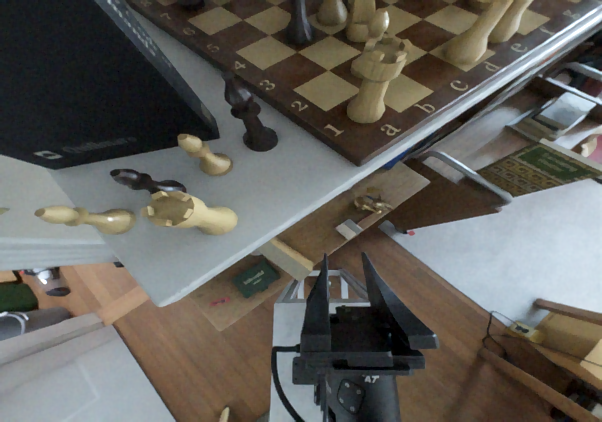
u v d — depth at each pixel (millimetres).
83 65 93
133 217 146
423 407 1125
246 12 196
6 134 120
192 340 1261
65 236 470
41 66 90
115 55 92
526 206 1456
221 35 187
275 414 474
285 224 145
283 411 475
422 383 1159
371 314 201
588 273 1307
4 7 70
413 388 1153
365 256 229
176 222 95
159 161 163
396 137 147
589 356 957
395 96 159
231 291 553
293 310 541
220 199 151
